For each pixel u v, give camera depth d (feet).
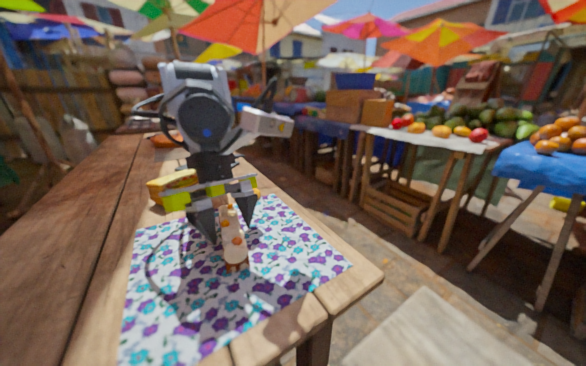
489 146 3.412
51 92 9.734
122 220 1.374
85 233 1.247
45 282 0.927
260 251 1.121
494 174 3.179
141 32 11.706
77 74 10.047
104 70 10.290
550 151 2.839
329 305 0.846
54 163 5.830
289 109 8.020
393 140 7.434
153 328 0.751
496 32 14.562
